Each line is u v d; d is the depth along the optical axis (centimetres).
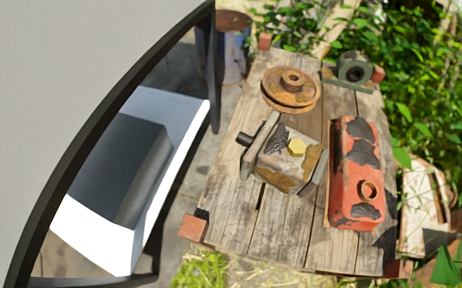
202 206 38.0
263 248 33.8
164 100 96.0
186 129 86.8
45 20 12.8
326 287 70.0
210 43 65.1
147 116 90.5
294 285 71.6
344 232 34.9
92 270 69.4
